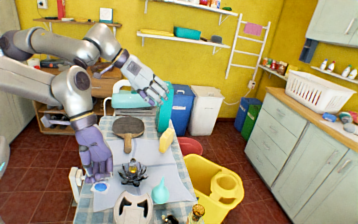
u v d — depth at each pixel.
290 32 1.997
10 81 0.290
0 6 1.367
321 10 1.344
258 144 1.778
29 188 1.274
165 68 2.200
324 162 1.072
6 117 1.498
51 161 1.560
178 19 1.960
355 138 0.973
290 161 1.355
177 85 2.250
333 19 1.255
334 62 1.448
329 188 1.031
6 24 1.442
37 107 1.699
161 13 1.895
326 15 1.306
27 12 1.601
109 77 1.674
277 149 1.511
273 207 1.463
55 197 1.259
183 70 2.259
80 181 1.169
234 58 2.319
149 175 0.576
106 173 0.398
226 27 2.105
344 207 0.949
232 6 1.997
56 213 1.154
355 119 1.179
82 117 0.370
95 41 0.446
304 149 1.232
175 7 1.893
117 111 0.923
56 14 1.671
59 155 1.647
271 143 1.593
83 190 0.480
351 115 1.202
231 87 2.520
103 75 1.666
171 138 0.725
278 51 2.205
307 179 1.186
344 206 0.949
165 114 0.762
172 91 0.720
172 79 2.286
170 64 2.189
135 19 1.871
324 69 1.583
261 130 1.746
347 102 1.379
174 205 0.490
